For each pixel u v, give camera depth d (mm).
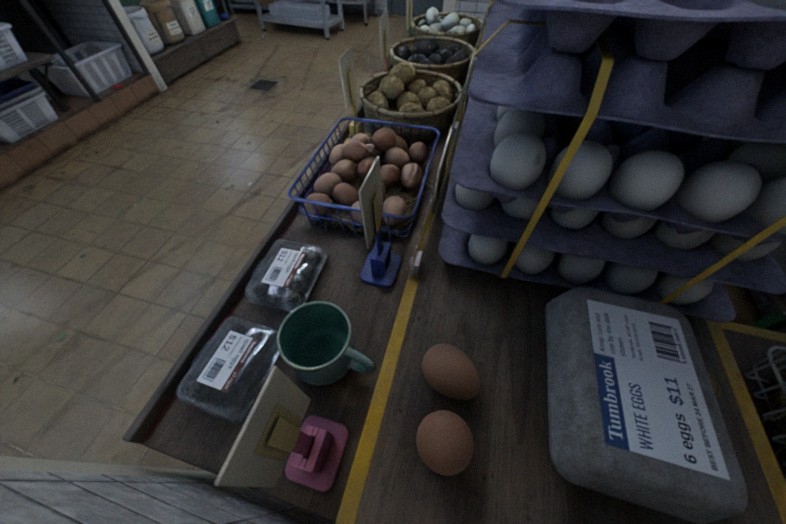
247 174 1898
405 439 256
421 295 342
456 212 307
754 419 260
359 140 638
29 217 1693
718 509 174
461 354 261
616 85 185
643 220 267
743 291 1329
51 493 180
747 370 345
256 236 1572
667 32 156
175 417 378
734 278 254
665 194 220
